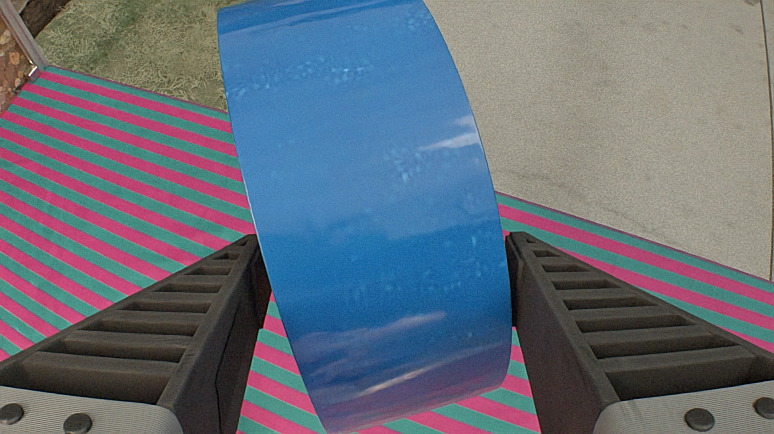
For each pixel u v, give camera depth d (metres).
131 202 0.656
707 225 1.460
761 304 0.535
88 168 0.688
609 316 0.100
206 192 0.655
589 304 0.108
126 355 0.093
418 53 0.122
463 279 0.121
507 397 0.516
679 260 0.570
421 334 0.124
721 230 1.449
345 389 0.128
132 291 0.596
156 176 0.672
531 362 0.117
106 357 0.087
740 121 1.633
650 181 1.544
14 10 0.699
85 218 0.649
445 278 0.120
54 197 0.670
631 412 0.074
